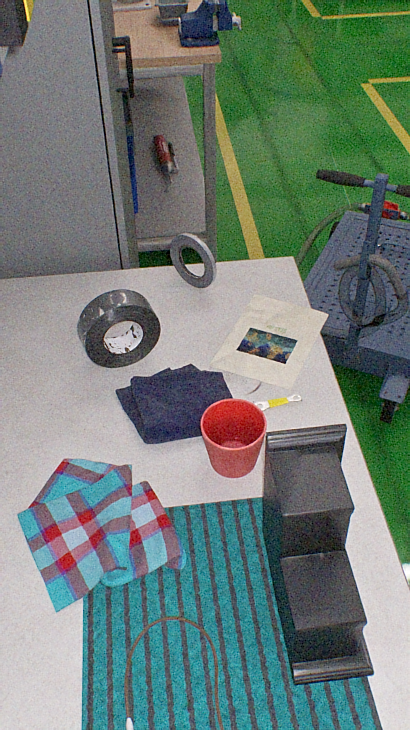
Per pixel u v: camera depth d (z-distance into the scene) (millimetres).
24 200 1453
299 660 866
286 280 1507
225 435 1154
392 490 2032
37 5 1197
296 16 5302
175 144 3293
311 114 3980
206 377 1249
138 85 3844
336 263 1967
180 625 932
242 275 1524
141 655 903
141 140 3334
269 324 1397
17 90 1294
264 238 3037
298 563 867
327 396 1246
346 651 863
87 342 1241
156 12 2543
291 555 872
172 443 1173
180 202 2893
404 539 1910
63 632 933
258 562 999
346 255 2614
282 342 1355
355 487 1097
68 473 1126
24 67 1267
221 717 844
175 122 3475
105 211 1490
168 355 1337
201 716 846
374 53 4678
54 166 1407
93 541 1004
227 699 860
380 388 2341
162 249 2720
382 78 4351
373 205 1831
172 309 1442
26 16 822
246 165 3541
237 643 912
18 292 1498
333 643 842
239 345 1352
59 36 1236
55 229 1509
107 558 967
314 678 864
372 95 4158
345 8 5419
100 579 956
